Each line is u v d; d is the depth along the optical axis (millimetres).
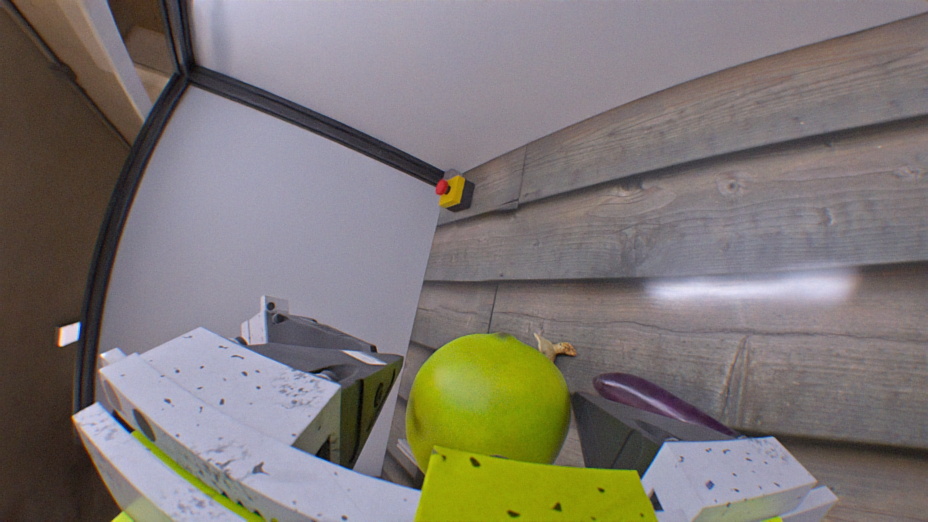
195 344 56
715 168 311
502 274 603
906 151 97
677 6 256
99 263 390
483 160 774
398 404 771
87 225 1171
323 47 469
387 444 755
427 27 406
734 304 259
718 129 313
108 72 611
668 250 347
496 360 107
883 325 110
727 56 286
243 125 613
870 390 106
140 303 463
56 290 908
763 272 238
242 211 612
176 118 516
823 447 127
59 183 797
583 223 477
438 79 521
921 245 86
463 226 774
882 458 74
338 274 732
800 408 163
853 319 140
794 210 216
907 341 86
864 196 142
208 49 462
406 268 835
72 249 1040
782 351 199
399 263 825
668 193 364
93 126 951
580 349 414
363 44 457
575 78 443
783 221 227
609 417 82
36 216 665
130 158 429
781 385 188
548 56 415
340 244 740
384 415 763
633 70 386
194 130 544
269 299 194
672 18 276
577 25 344
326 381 59
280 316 171
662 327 326
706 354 271
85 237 1172
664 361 310
